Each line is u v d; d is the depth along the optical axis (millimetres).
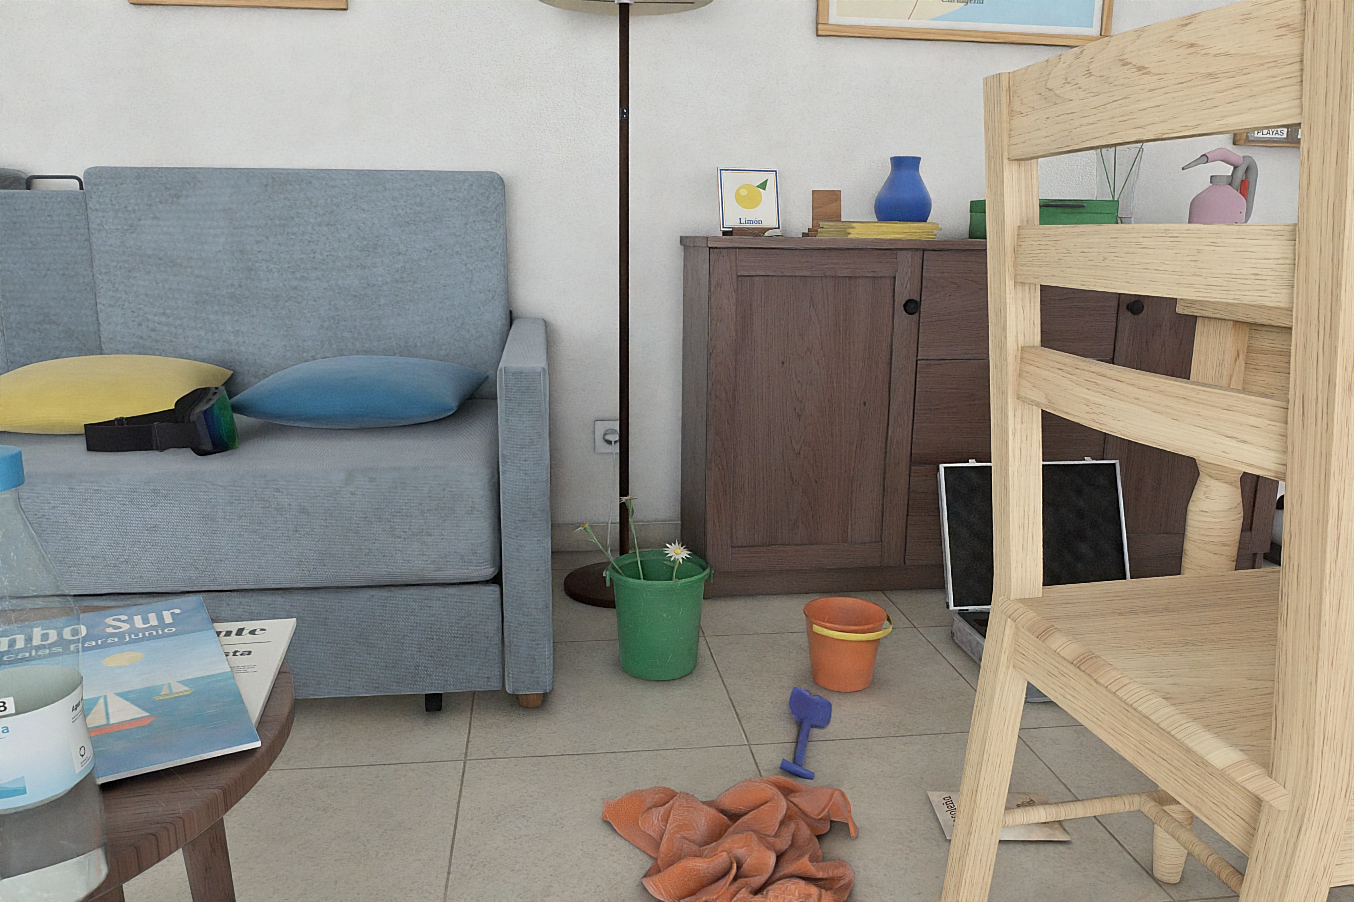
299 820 1391
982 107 2495
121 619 768
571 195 2414
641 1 2232
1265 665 837
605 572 1873
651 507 2604
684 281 2465
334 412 1779
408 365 1908
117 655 702
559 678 1849
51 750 440
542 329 2170
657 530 2610
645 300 2490
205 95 2264
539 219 2416
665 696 1782
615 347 2505
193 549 1557
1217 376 1128
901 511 2253
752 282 2109
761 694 1793
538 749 1593
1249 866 678
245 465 1581
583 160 2400
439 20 2294
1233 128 619
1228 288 648
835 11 2387
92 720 609
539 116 2366
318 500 1568
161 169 2090
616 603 1858
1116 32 2498
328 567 1593
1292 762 644
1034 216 909
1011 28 2449
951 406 2215
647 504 2601
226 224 2119
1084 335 2220
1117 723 840
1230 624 927
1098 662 848
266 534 1567
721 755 1581
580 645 1999
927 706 1753
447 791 1470
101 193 2077
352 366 1876
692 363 2356
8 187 2122
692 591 1818
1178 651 865
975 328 2185
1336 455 582
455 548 1615
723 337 2118
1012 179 897
